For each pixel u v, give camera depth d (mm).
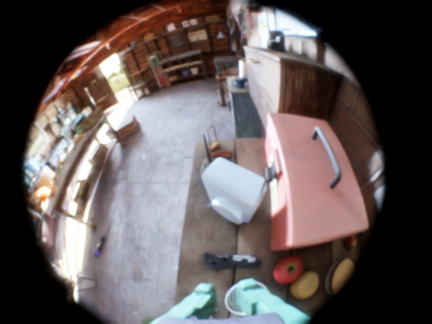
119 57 2557
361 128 167
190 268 275
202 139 1827
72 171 1100
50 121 2385
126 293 839
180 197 1409
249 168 400
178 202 1381
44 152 2337
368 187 163
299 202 181
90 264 1043
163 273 980
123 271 1004
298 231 157
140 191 1559
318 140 238
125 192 1603
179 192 1445
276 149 257
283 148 246
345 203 145
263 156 414
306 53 294
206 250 296
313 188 185
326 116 329
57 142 2958
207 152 330
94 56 2221
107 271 998
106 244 1213
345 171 176
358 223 113
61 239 1322
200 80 3452
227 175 245
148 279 948
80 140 1346
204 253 293
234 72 1453
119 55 2364
